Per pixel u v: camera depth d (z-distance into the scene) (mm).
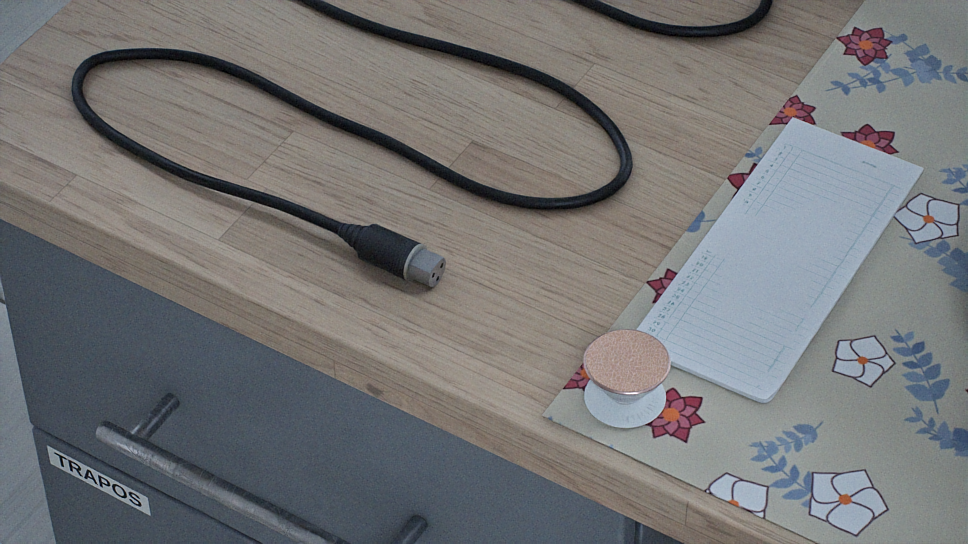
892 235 1228
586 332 1185
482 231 1232
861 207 1237
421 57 1322
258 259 1220
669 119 1288
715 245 1219
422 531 1294
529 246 1225
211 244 1227
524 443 1153
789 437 1138
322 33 1336
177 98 1301
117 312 1332
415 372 1168
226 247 1225
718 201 1245
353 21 1335
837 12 1346
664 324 1182
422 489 1278
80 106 1289
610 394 1128
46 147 1276
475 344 1180
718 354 1169
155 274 1233
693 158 1267
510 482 1231
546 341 1181
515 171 1261
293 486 1346
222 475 1381
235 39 1333
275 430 1320
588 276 1210
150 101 1299
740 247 1218
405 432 1253
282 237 1230
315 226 1235
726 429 1142
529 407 1153
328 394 1270
